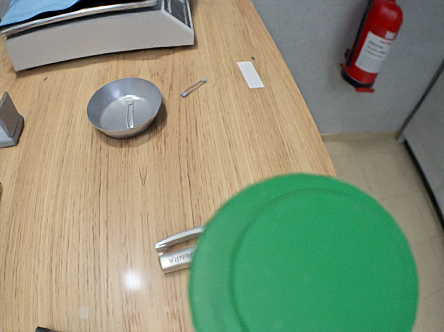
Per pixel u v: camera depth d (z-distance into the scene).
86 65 0.459
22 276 0.259
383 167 1.576
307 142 0.398
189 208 0.329
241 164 0.368
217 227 0.116
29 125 0.376
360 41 0.932
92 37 0.427
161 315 0.261
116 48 0.458
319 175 0.134
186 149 0.374
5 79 0.435
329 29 0.999
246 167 0.366
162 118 0.399
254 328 0.087
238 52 0.503
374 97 1.372
